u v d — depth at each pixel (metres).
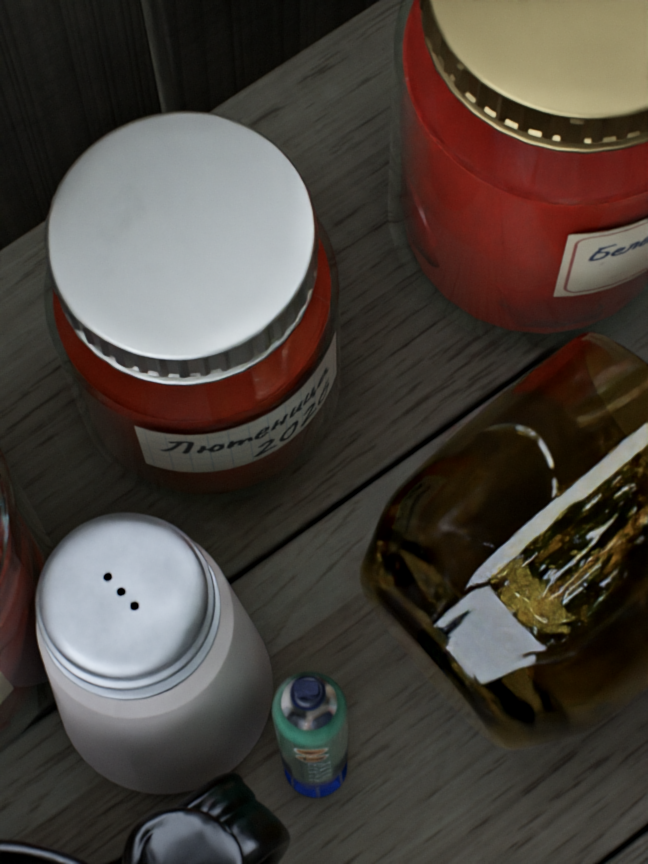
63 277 0.457
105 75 0.688
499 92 0.437
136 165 0.465
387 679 0.528
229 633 0.447
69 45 0.656
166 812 0.426
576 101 0.435
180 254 0.458
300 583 0.537
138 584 0.424
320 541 0.541
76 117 0.700
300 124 0.581
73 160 0.725
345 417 0.552
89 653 0.420
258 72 0.762
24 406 0.555
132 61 0.692
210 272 0.456
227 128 0.468
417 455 0.548
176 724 0.453
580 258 0.492
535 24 0.442
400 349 0.558
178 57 0.711
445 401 0.553
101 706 0.442
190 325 0.452
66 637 0.421
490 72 0.438
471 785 0.519
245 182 0.463
